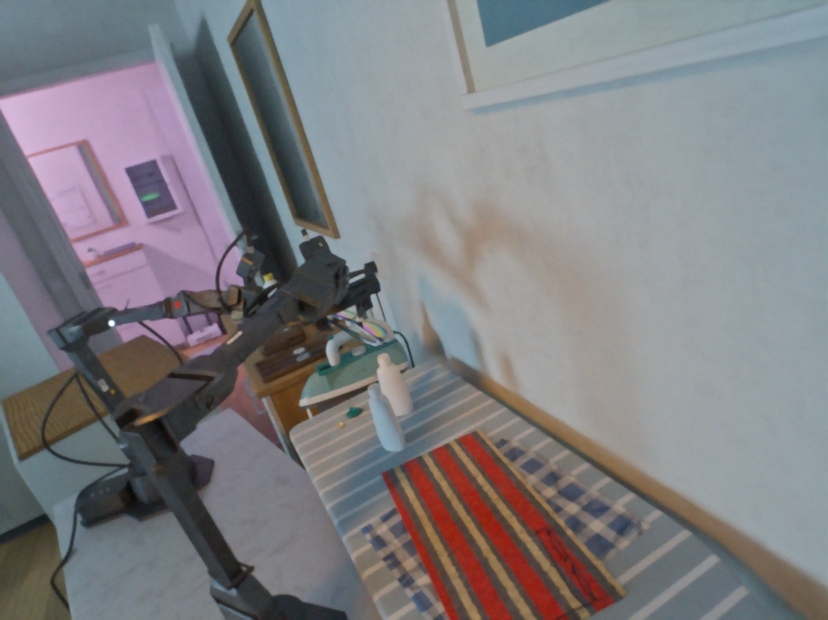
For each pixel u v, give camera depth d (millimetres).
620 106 579
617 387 783
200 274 4960
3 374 2525
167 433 589
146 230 4696
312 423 1192
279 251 3199
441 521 810
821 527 565
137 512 1211
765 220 487
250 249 997
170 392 620
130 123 4473
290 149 1909
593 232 696
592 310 763
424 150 1025
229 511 1136
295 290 767
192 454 1382
